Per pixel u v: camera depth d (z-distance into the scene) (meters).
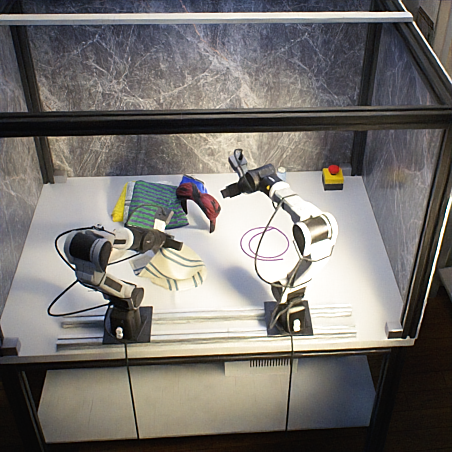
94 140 2.350
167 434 2.154
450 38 2.529
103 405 2.236
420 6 2.733
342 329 1.845
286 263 2.096
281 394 2.288
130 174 2.450
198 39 2.151
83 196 2.347
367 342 1.857
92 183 2.410
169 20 1.760
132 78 2.217
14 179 2.049
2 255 1.915
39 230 2.195
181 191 2.179
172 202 2.234
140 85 2.234
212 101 2.292
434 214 1.590
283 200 1.627
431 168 1.687
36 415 2.020
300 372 2.364
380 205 2.211
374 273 2.069
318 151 2.452
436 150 1.646
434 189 1.550
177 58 2.186
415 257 1.709
